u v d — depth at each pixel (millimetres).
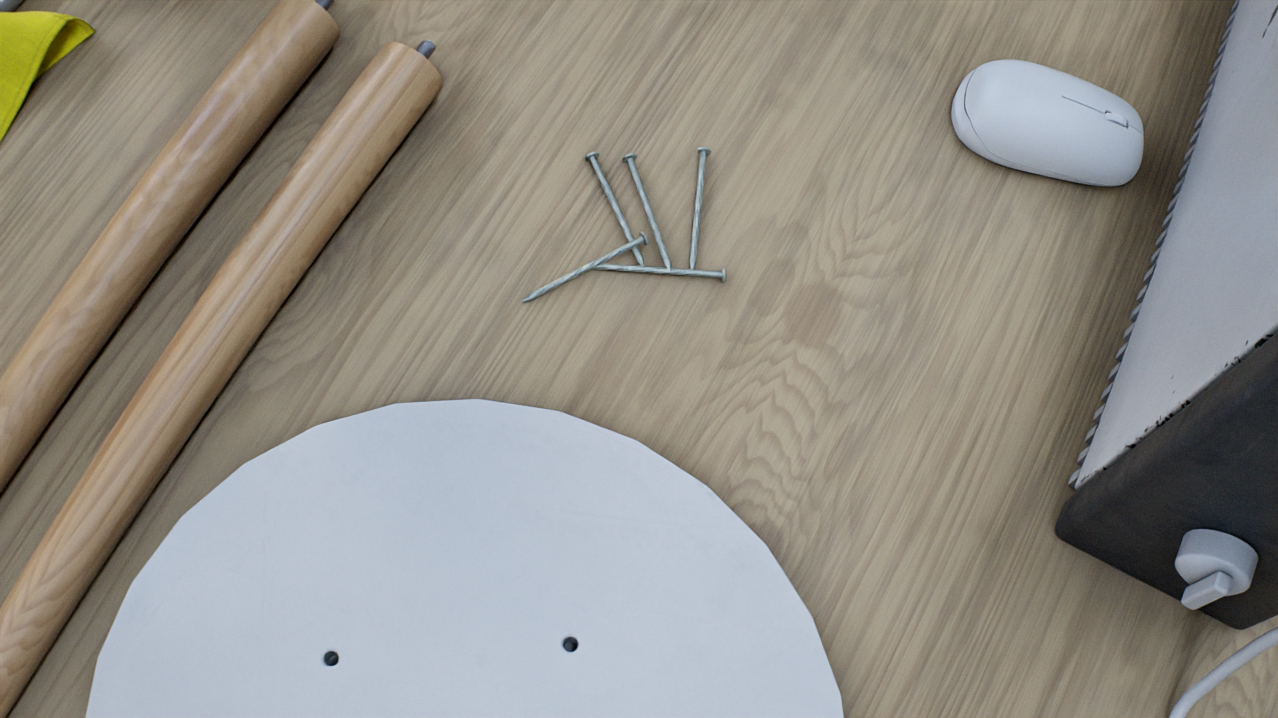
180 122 631
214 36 652
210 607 525
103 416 569
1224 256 517
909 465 599
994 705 559
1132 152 652
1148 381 548
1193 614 583
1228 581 495
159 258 583
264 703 512
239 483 546
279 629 525
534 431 569
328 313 600
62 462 559
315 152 595
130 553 547
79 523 522
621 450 569
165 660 514
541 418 571
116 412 571
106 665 510
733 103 664
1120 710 563
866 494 592
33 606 508
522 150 642
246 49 614
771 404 604
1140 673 570
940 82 683
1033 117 642
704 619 545
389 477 555
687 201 640
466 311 607
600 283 619
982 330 629
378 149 607
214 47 650
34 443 561
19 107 621
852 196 650
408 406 568
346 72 650
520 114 650
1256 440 437
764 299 624
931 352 622
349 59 654
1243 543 501
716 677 536
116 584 541
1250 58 625
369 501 550
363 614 531
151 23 652
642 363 605
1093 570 587
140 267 575
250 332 571
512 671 528
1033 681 565
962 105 665
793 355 614
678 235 632
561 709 524
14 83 618
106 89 635
